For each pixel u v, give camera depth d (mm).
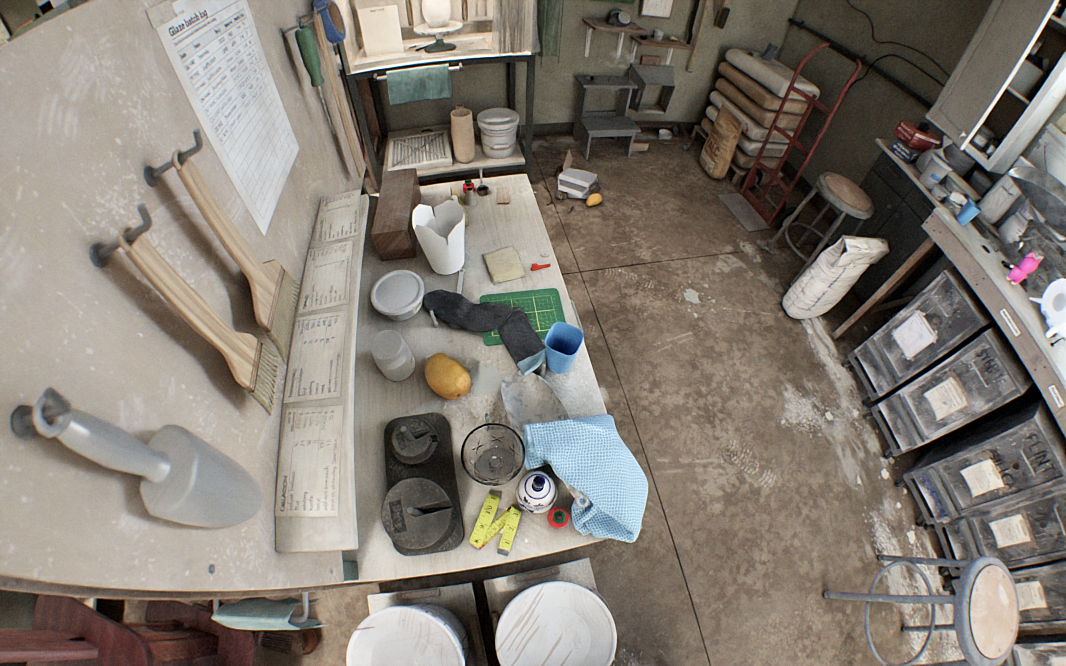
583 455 582
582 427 592
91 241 157
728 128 2282
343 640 973
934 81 1342
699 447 1454
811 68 2181
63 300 134
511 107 2489
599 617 812
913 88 1486
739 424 1512
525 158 2228
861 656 899
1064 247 796
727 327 1811
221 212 270
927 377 1162
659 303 1879
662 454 1437
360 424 669
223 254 320
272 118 433
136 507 161
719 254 2120
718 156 2425
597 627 797
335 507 340
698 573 1164
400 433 609
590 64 2374
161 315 224
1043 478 648
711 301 1903
